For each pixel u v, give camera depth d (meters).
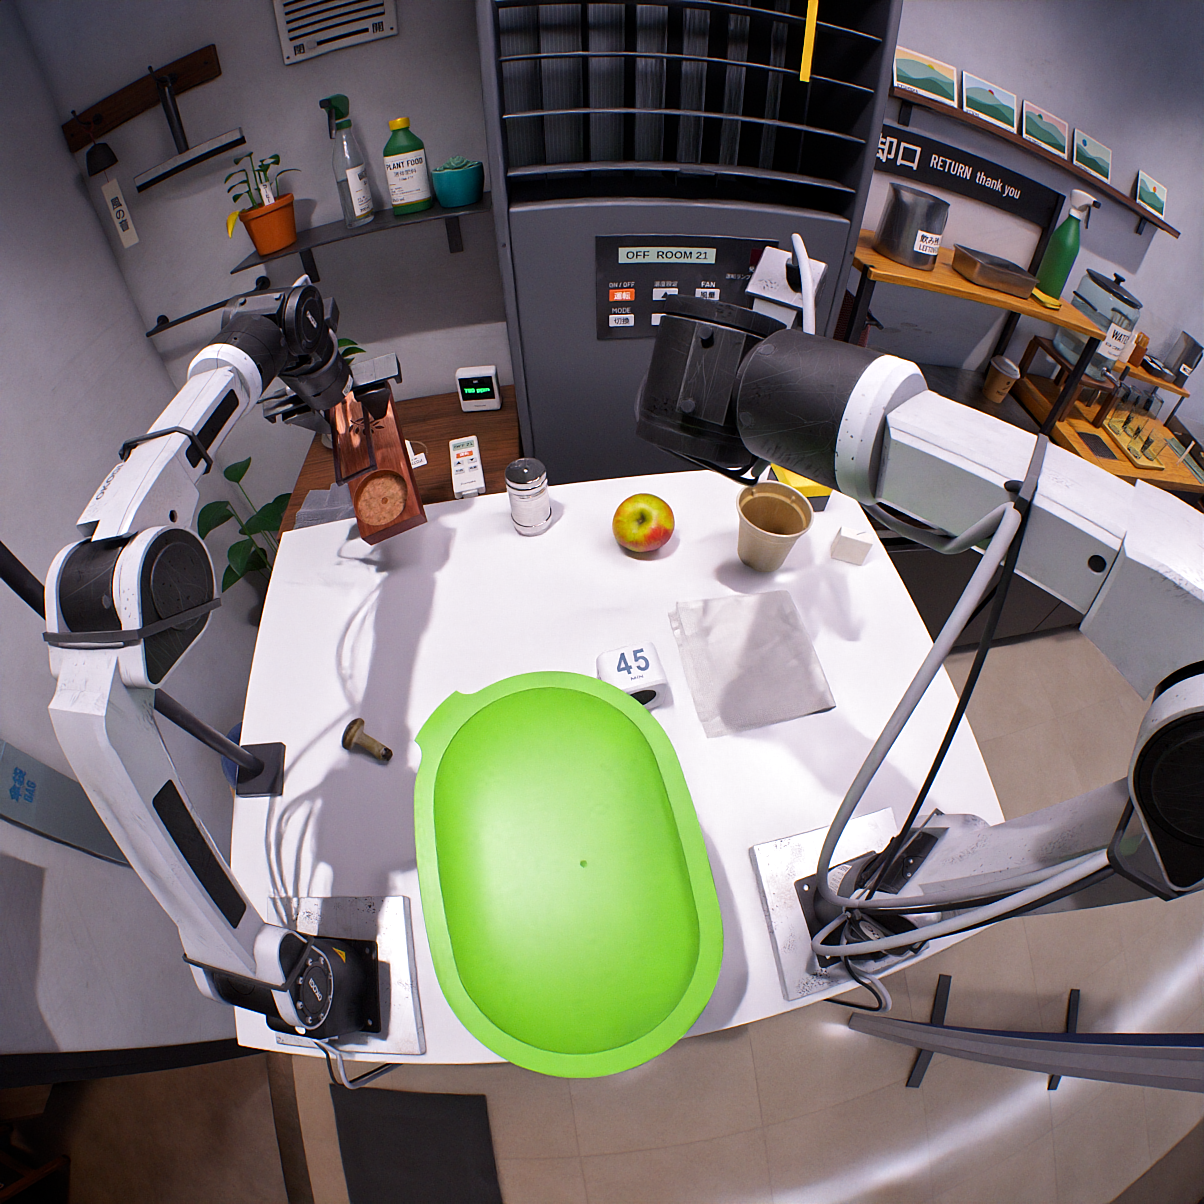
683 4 0.324
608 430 0.844
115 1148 0.606
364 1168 0.777
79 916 0.466
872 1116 0.865
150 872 0.204
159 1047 0.505
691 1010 0.199
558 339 0.693
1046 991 0.974
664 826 0.244
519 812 0.243
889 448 0.157
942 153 0.621
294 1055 0.949
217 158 0.510
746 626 0.603
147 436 0.220
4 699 0.422
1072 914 1.093
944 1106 0.841
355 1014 0.347
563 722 0.271
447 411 1.007
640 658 0.517
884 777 0.504
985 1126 0.772
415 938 0.421
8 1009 0.265
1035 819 0.211
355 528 0.697
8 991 0.278
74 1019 0.366
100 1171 0.536
